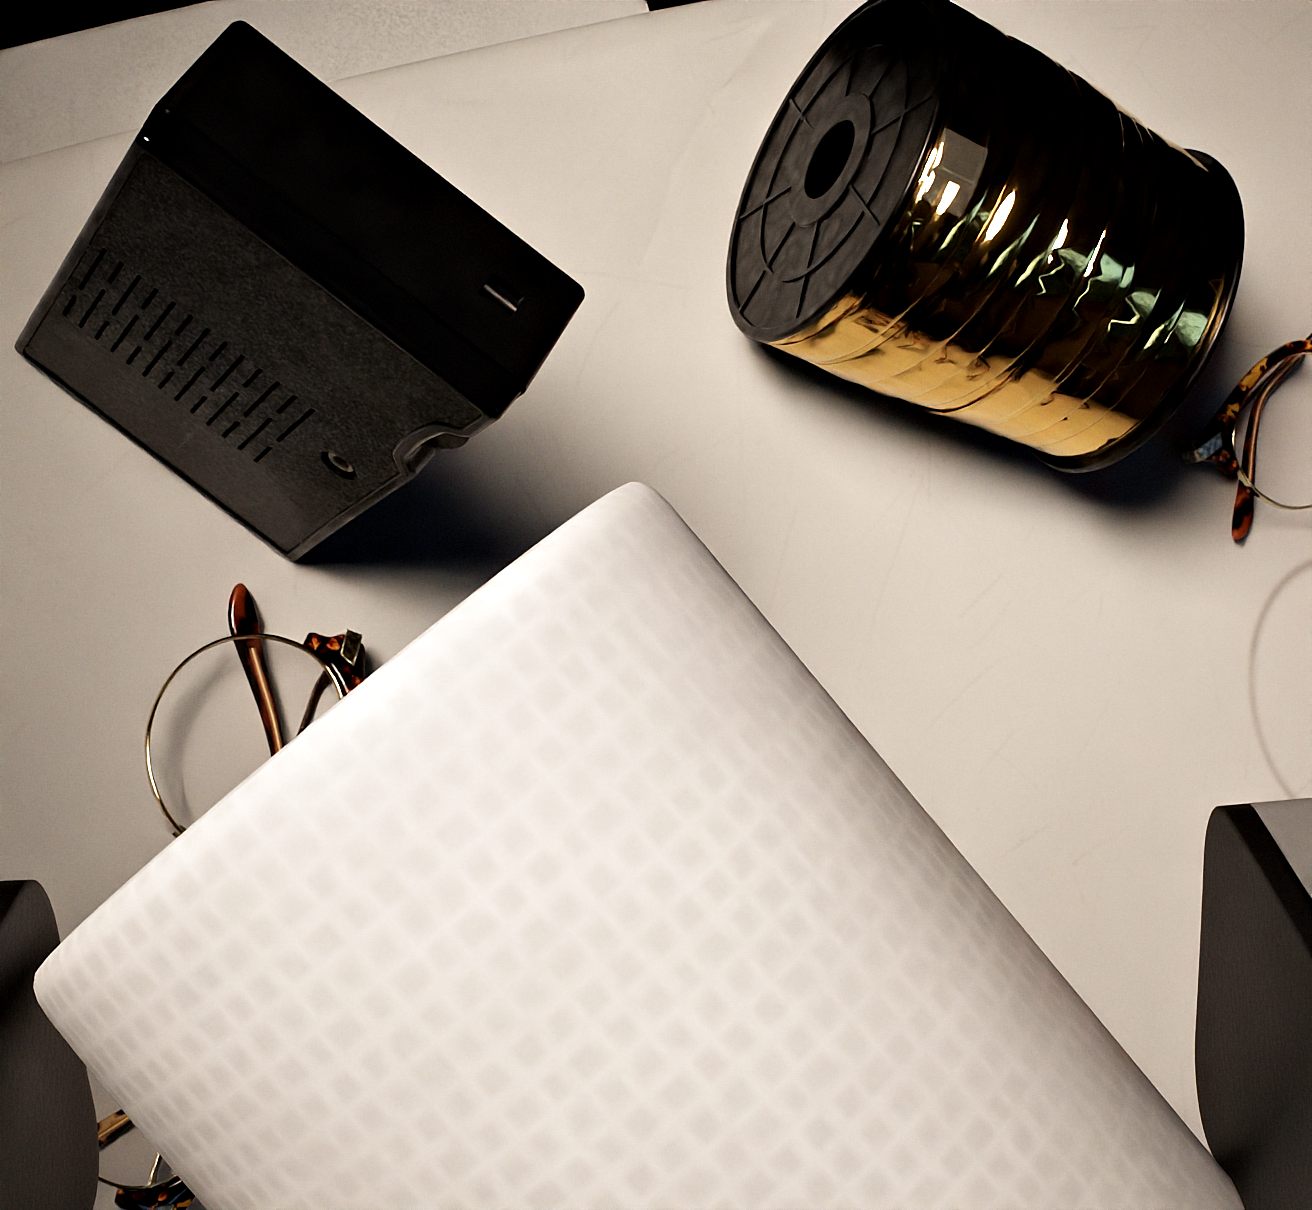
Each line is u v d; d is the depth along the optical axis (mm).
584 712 100
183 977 99
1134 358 480
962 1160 100
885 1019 101
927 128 447
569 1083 97
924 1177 99
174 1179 410
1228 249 485
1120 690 552
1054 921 530
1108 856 541
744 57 539
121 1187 406
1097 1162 105
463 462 485
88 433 448
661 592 107
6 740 429
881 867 106
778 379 525
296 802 97
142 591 447
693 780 102
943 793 523
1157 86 601
